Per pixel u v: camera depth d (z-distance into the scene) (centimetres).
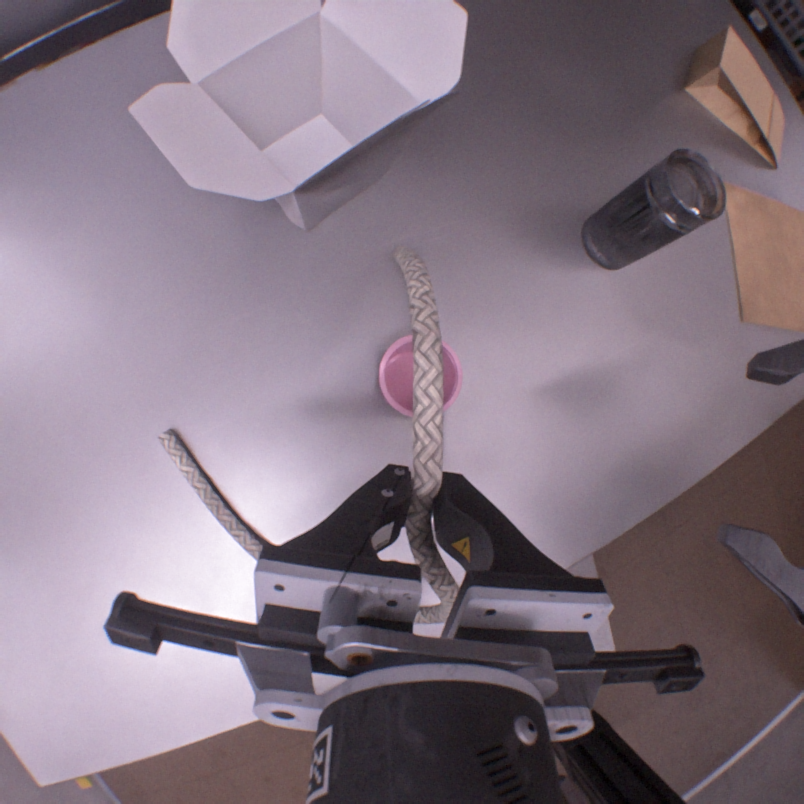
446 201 31.4
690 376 34.4
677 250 34.6
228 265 28.9
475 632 11.4
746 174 36.7
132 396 27.7
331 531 13.6
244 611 28.5
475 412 31.3
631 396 33.3
